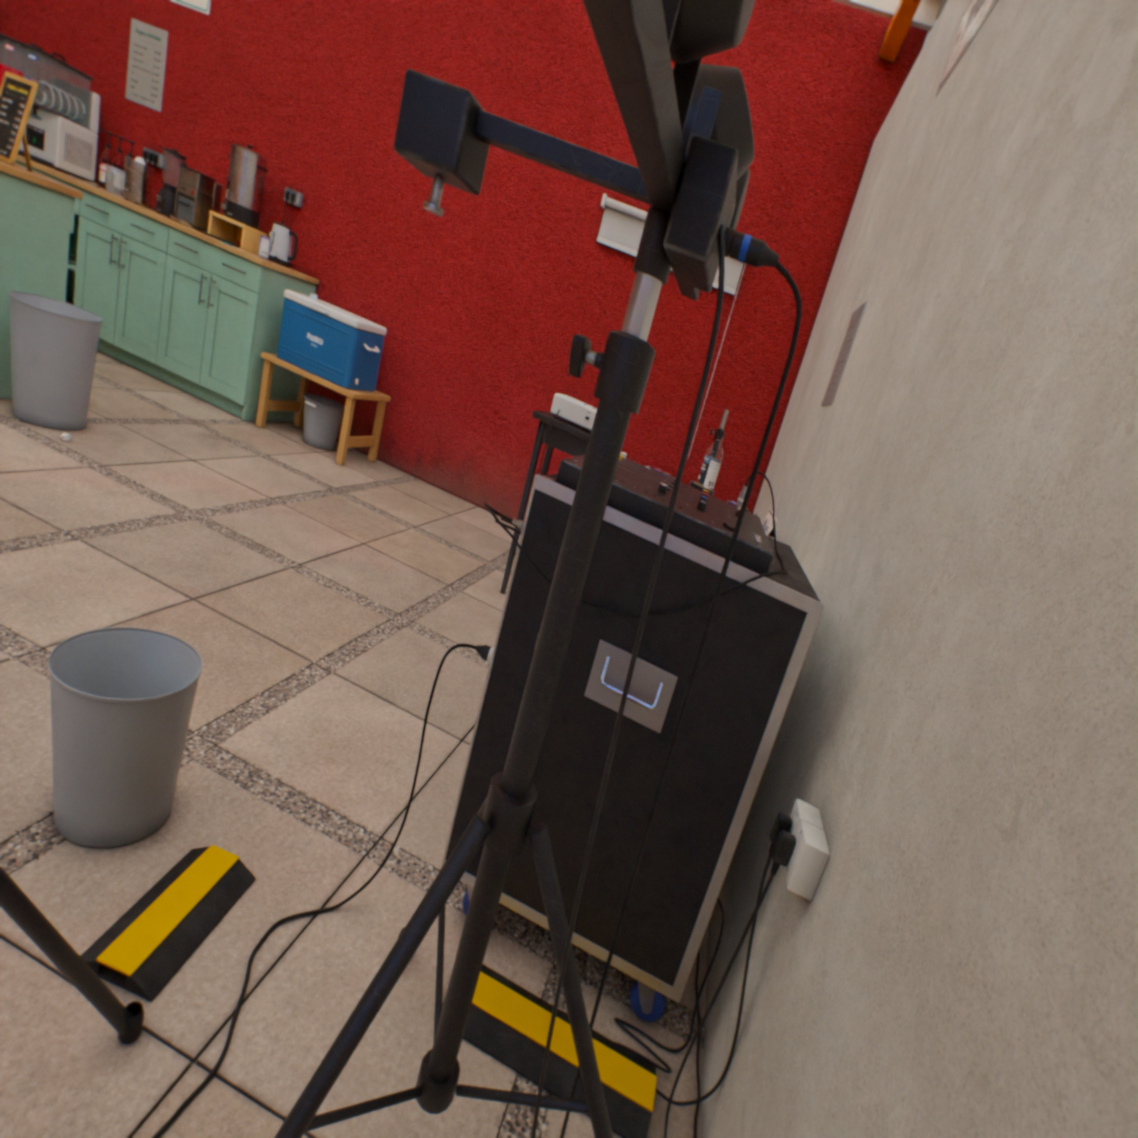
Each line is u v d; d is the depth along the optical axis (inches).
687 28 17.36
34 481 98.00
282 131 177.59
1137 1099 14.68
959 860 24.71
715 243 22.78
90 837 48.83
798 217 152.34
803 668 59.51
